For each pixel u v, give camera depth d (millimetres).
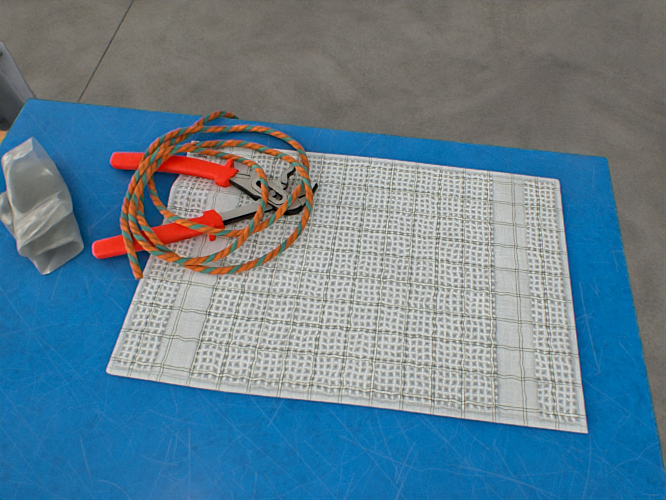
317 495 394
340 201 533
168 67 2081
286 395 430
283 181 531
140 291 478
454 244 507
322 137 582
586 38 2196
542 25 2239
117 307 473
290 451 410
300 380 437
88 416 423
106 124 590
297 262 496
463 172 554
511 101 1997
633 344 459
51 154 566
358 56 2124
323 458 408
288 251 502
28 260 498
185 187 533
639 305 1554
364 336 457
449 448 412
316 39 2178
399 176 551
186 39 2171
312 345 453
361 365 444
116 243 488
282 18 2248
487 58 2125
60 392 433
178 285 482
